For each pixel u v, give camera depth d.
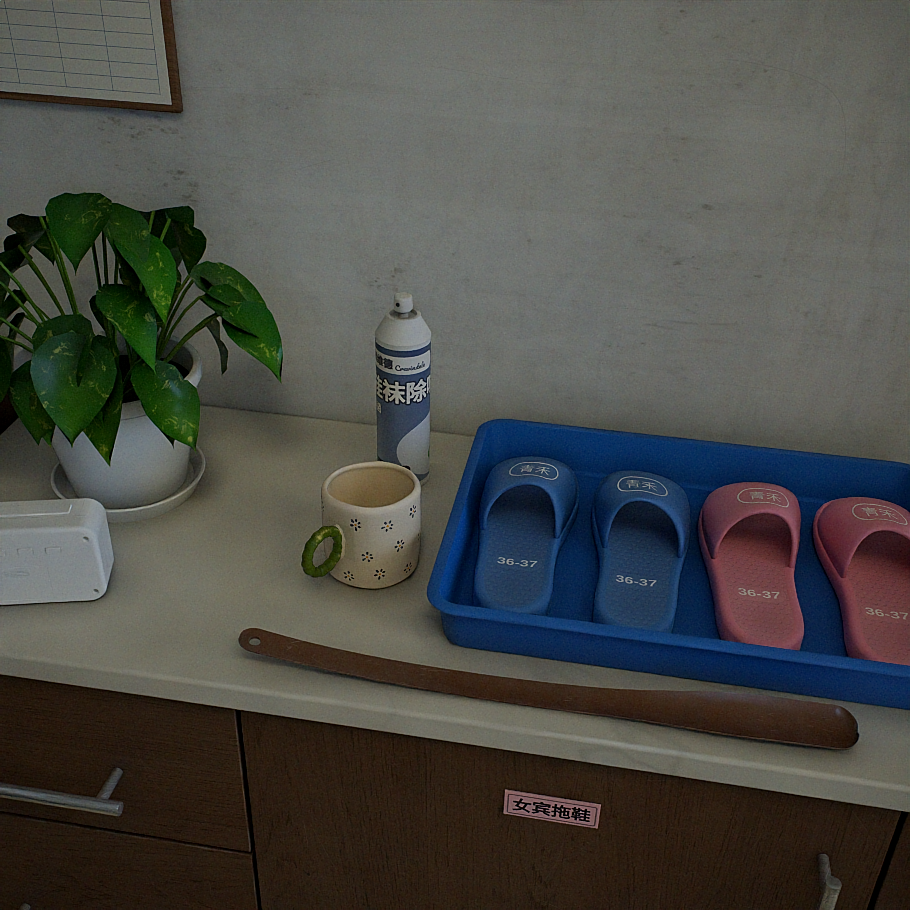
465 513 0.985
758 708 0.835
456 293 1.102
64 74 1.043
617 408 1.139
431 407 1.178
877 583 0.948
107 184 1.106
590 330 1.098
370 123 1.026
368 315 1.133
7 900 1.085
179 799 0.956
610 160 1.005
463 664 0.880
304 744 0.891
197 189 1.092
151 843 0.996
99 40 1.020
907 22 0.904
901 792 0.788
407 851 0.940
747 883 0.886
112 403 0.879
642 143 0.992
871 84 0.934
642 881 0.907
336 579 0.967
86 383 0.865
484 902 0.958
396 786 0.899
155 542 1.006
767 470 1.081
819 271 1.026
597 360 1.114
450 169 1.036
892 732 0.830
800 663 0.837
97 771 0.955
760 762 0.802
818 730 0.824
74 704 0.914
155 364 0.944
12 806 1.003
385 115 1.020
